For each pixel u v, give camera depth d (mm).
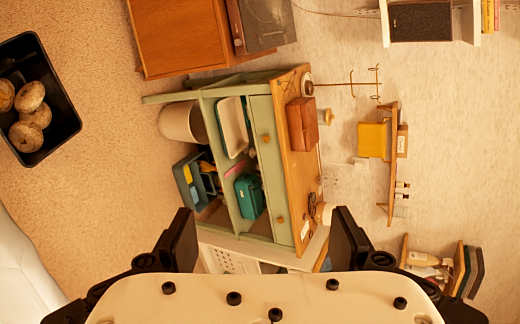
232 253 1678
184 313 65
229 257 1711
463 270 1132
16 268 241
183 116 1355
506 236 1162
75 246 1098
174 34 1046
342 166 1476
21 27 809
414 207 1372
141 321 62
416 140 1216
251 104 1076
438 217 1325
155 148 1488
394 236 1513
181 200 1691
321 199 1540
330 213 1397
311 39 1237
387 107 1214
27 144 801
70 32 992
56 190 1019
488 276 1305
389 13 840
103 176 1220
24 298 250
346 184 1515
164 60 1134
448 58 986
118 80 1242
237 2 900
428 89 1087
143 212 1441
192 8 952
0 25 737
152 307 67
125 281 76
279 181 1190
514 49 827
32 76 835
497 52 870
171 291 71
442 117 1108
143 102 1372
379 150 1228
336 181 1537
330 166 1512
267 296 71
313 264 1386
